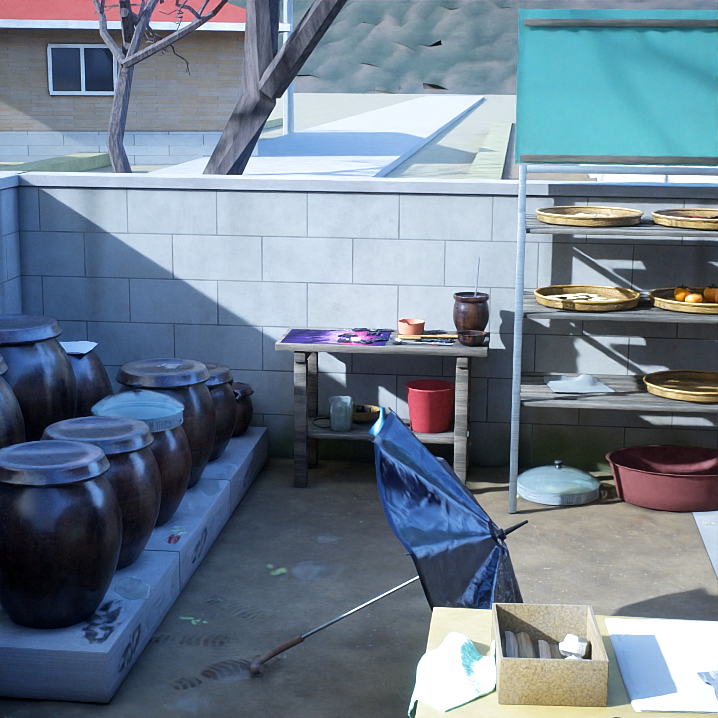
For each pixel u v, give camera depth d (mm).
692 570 4771
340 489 5652
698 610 4423
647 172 5568
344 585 4603
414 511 3587
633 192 5677
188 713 3683
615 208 5536
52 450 3877
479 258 5590
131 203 5935
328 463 6015
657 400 5321
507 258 5802
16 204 5977
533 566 4808
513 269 5808
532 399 5320
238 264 5937
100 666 3706
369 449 6038
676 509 5392
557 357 5863
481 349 5452
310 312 5944
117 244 5979
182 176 5914
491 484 5736
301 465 5647
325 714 3687
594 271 5772
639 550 4973
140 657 4030
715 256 5704
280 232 5888
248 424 5865
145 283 6000
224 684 3857
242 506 5430
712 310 5216
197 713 3683
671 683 2896
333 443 6051
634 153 5579
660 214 5457
